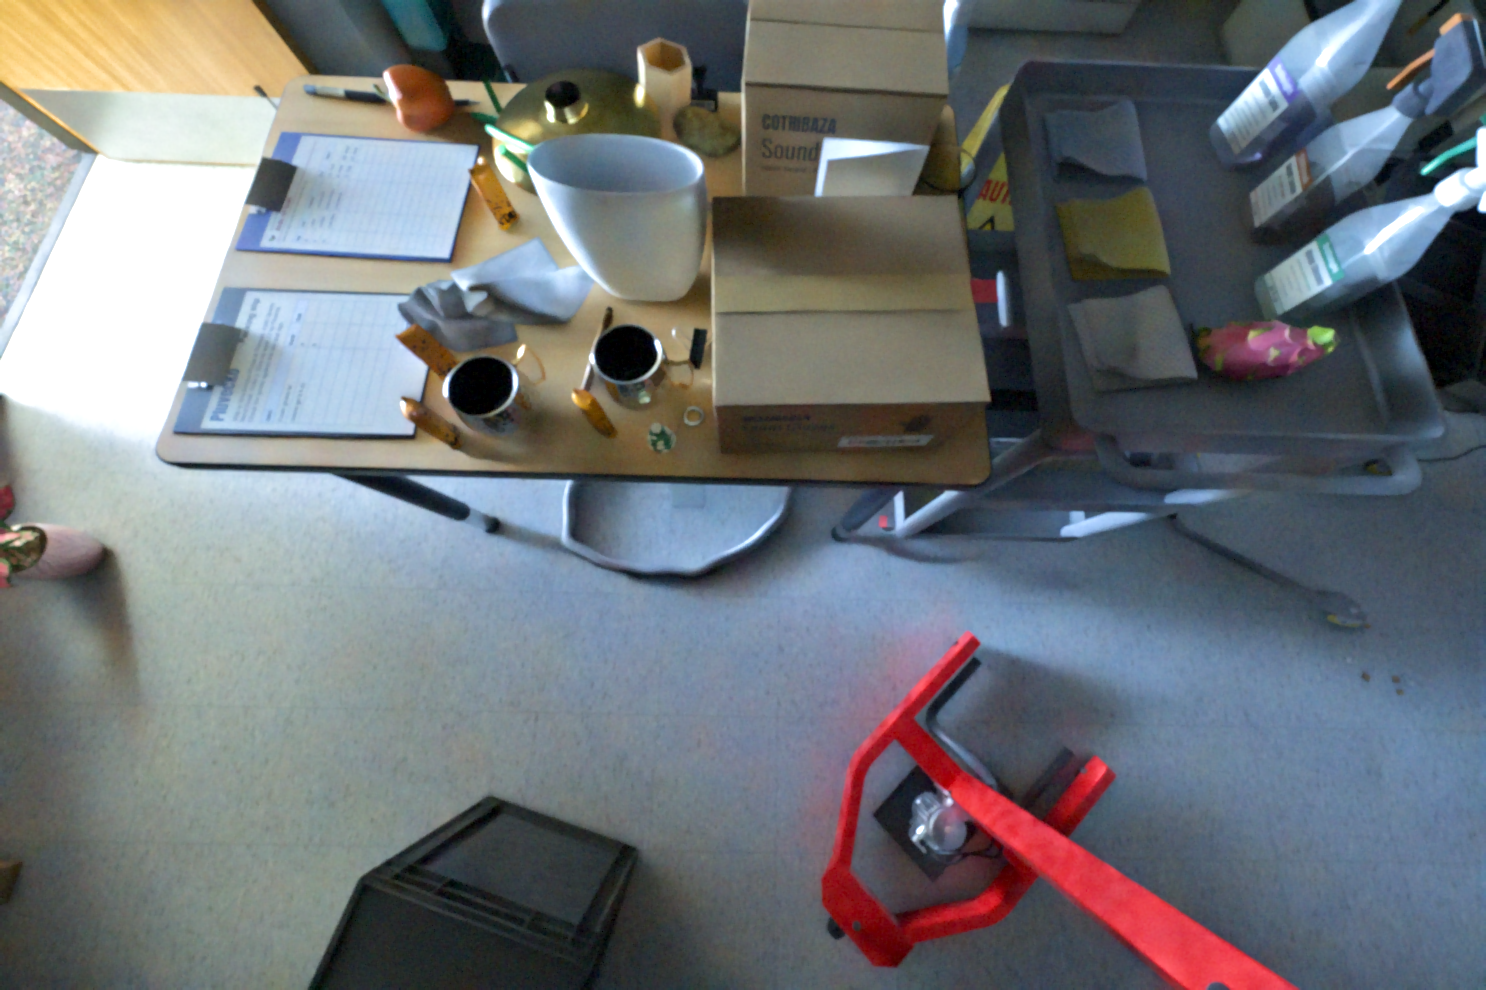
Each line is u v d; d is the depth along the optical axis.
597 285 0.759
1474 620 1.417
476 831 1.086
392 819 1.228
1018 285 1.118
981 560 1.430
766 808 1.253
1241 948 1.198
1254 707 1.342
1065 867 0.776
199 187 1.705
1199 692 1.349
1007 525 1.320
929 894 1.212
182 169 1.723
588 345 0.732
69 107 1.536
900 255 0.601
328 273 0.754
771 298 0.580
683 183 0.631
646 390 0.630
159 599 1.350
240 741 1.265
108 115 1.558
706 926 1.185
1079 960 1.184
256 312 0.731
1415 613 1.419
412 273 0.757
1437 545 1.473
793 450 0.687
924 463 0.696
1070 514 1.331
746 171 0.706
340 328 0.727
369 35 1.553
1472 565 1.459
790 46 0.605
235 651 1.320
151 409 1.492
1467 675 1.377
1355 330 0.710
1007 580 1.416
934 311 0.582
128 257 1.626
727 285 0.583
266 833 1.214
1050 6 1.897
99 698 1.283
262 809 1.227
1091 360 0.682
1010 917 1.204
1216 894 1.226
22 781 1.231
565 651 1.339
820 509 1.458
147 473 1.440
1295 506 1.494
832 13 0.621
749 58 0.598
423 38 1.572
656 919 1.186
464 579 1.383
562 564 1.400
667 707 1.309
